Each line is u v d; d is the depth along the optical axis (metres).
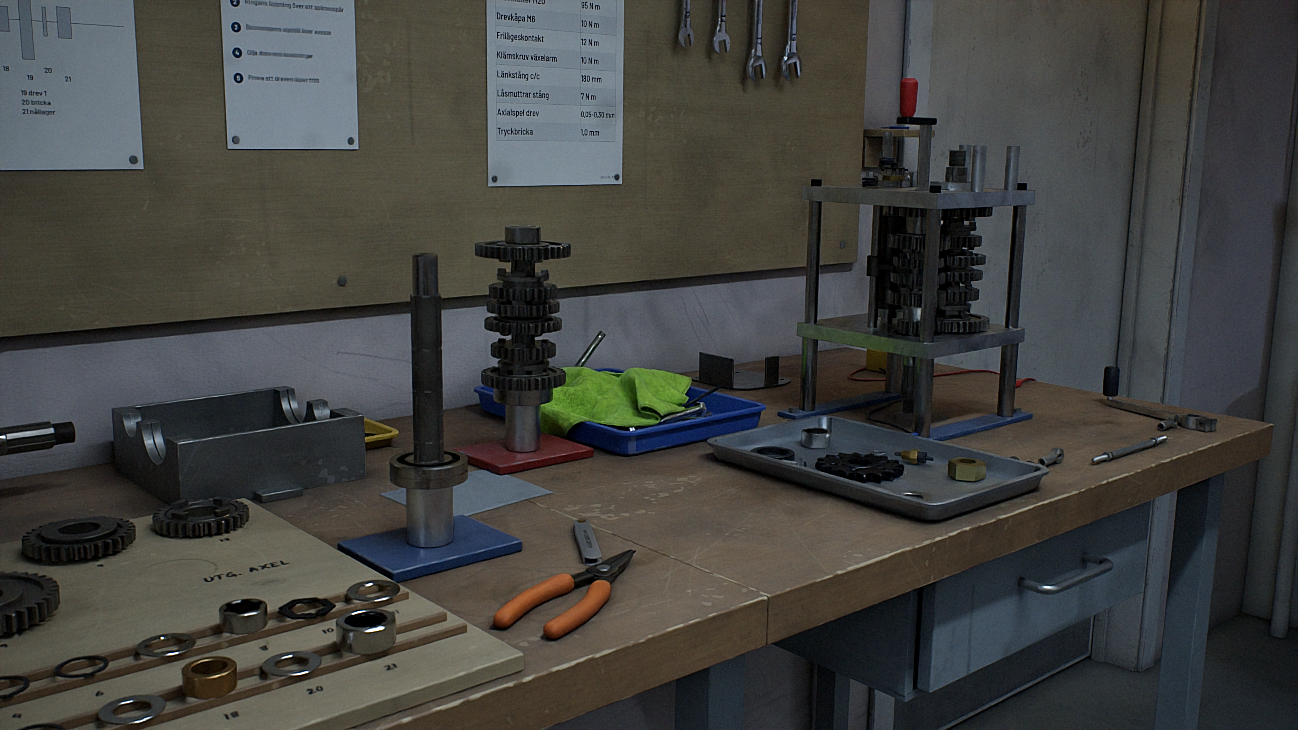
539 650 0.808
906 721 2.475
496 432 1.391
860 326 1.463
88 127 1.164
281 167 1.298
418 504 0.966
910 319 1.409
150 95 1.199
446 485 0.956
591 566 0.940
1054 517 1.175
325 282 1.352
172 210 1.230
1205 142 2.726
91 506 1.097
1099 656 2.946
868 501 1.130
